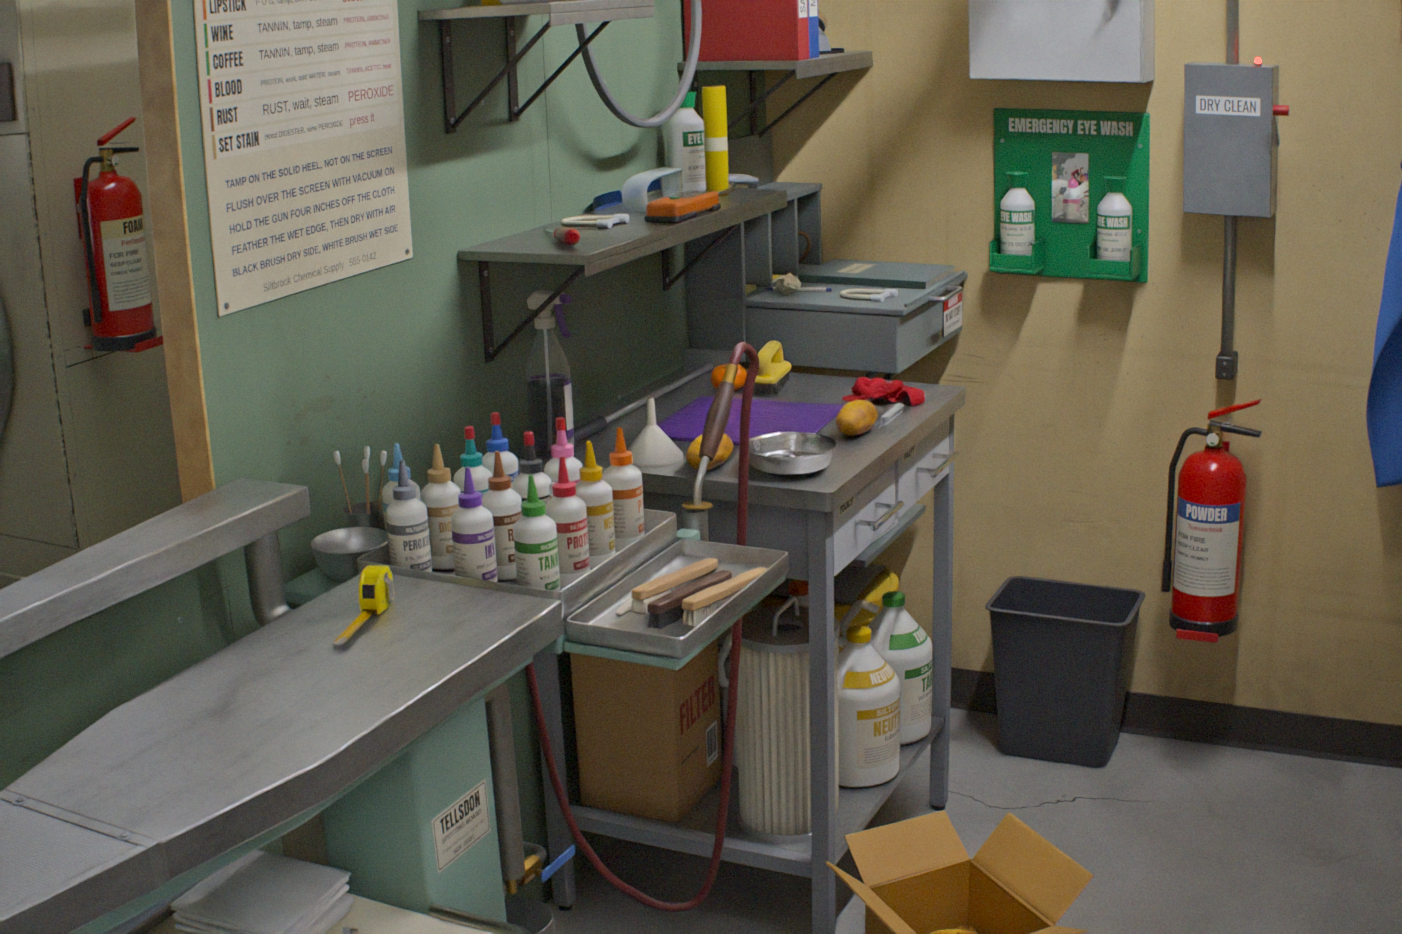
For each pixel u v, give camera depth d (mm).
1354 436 3309
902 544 3841
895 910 2742
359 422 2462
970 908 2801
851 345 3281
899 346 3243
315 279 2328
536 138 2833
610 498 2222
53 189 3490
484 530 2120
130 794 1551
